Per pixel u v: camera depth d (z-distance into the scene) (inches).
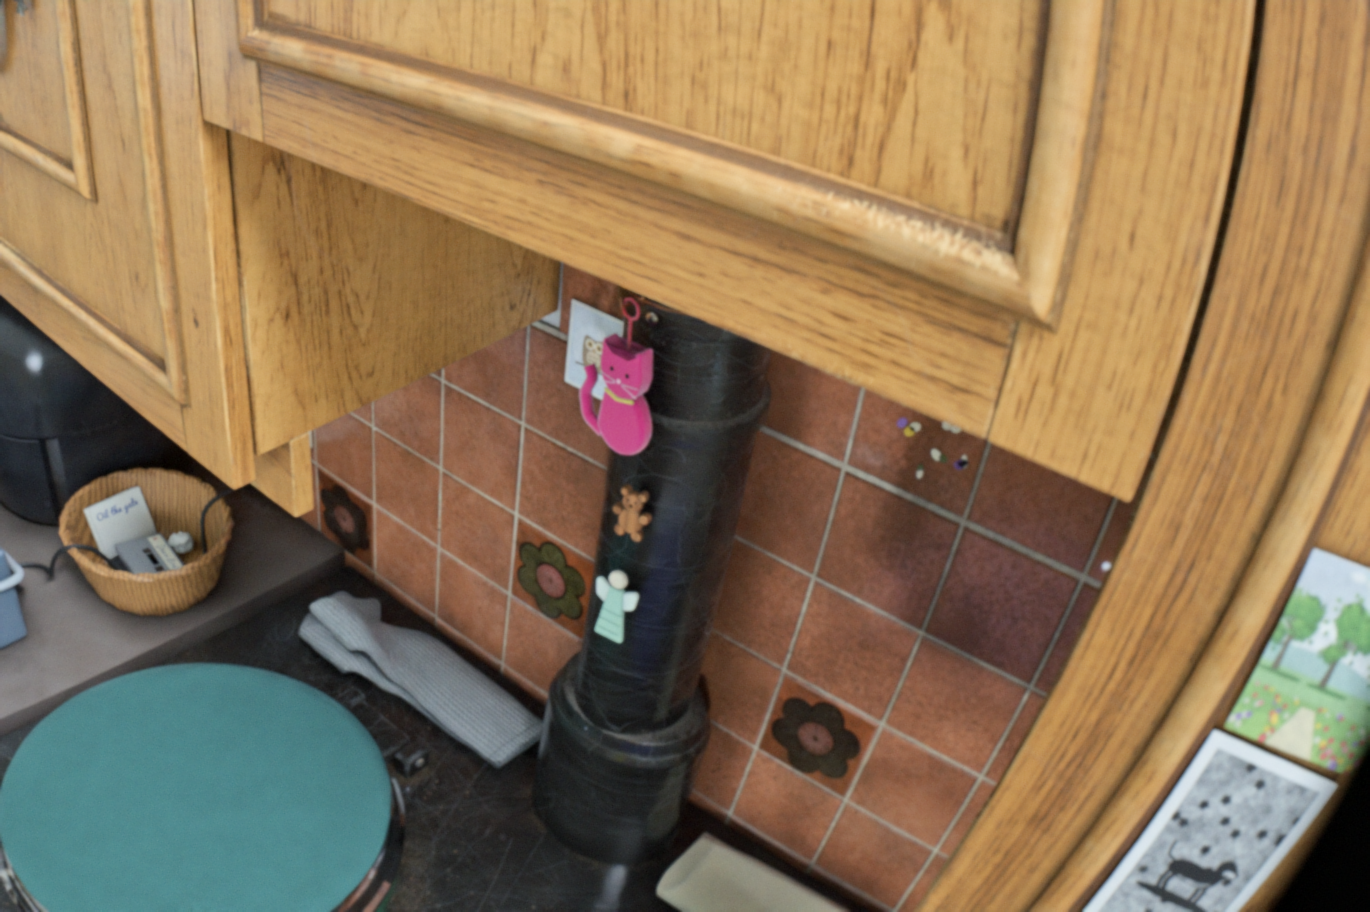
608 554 31.30
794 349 14.54
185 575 47.66
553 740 35.67
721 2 14.06
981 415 12.14
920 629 27.54
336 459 51.89
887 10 12.00
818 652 31.03
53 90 32.77
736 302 15.22
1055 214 10.46
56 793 36.20
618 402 27.73
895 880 29.27
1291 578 8.12
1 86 36.31
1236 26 8.06
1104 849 10.43
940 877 13.54
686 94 15.01
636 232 16.47
